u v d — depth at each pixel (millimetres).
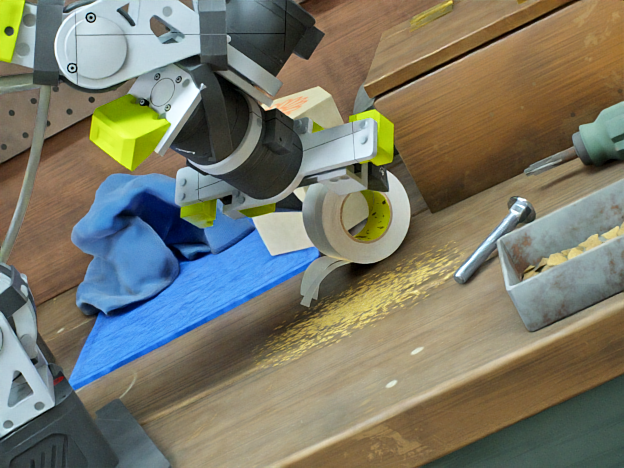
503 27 992
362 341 892
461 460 833
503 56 999
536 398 770
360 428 781
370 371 841
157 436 926
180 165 1381
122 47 827
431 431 779
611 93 999
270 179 916
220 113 856
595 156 942
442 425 778
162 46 834
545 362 763
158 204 1272
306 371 895
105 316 1249
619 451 827
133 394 1029
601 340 757
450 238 982
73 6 834
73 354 1207
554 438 826
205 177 976
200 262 1249
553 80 1001
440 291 901
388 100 1023
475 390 770
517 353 763
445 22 1079
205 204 977
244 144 883
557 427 823
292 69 1345
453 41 1002
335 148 917
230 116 869
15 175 1392
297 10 859
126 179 1269
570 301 765
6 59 823
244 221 1255
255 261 1163
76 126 1373
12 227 922
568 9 981
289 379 897
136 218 1231
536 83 1003
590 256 756
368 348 876
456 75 1009
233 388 934
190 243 1286
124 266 1231
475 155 1029
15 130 1361
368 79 1033
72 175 1389
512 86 1006
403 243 1024
